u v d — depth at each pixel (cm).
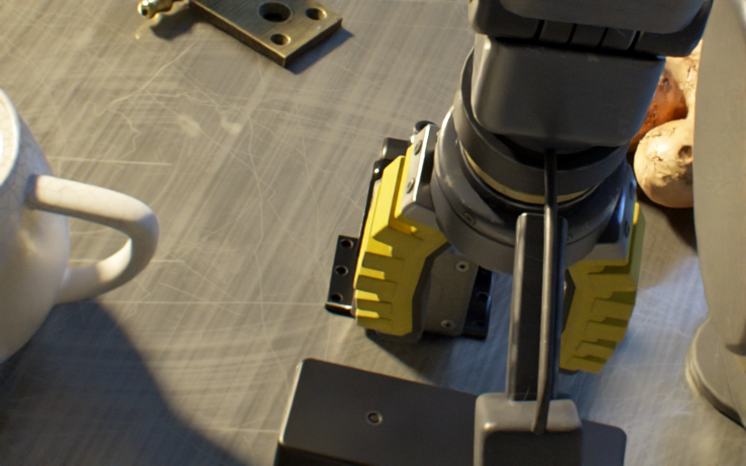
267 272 82.5
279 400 77.7
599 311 60.9
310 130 89.1
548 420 49.5
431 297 80.0
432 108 91.6
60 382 76.4
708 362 82.3
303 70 91.9
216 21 92.8
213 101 89.3
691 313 85.0
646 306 84.8
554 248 50.6
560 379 81.0
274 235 84.0
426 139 58.4
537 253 52.2
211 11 92.7
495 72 50.0
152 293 80.5
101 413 75.6
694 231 88.7
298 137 88.6
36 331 74.9
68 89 88.2
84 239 82.0
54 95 87.8
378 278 61.3
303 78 91.5
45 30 90.8
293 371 78.9
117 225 72.9
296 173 87.0
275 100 90.1
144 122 87.6
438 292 79.8
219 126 88.2
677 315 84.8
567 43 49.2
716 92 18.3
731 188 17.8
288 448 72.0
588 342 62.7
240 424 76.5
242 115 89.0
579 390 80.8
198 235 83.3
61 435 74.5
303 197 86.0
